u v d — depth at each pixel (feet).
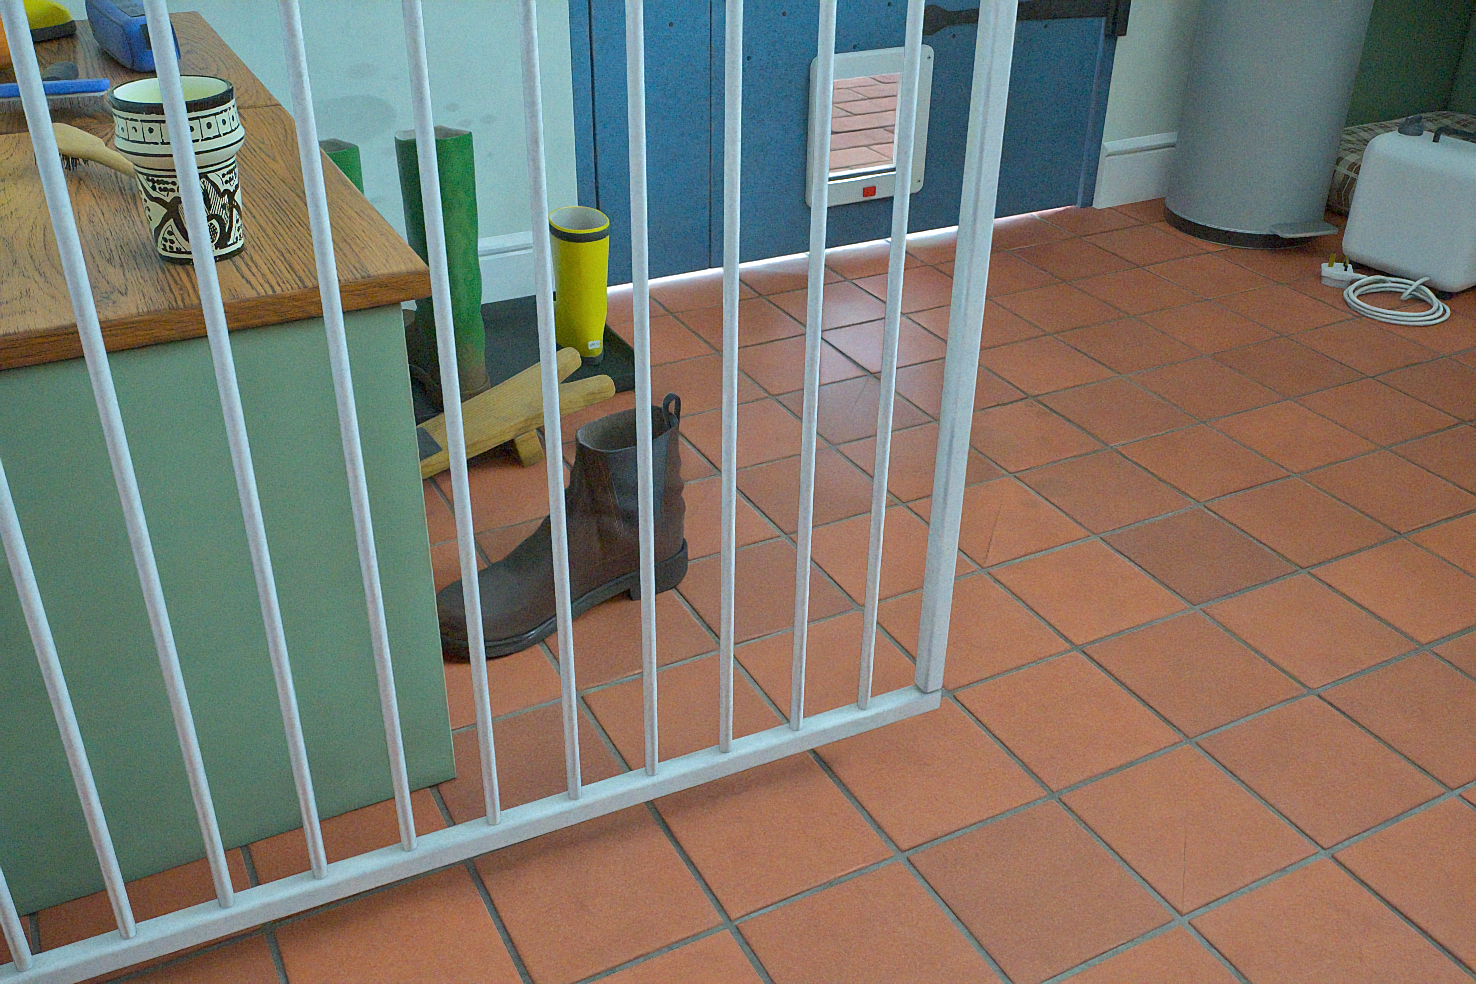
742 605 4.724
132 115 2.971
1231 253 7.790
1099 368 6.432
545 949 3.428
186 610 3.319
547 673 4.385
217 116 3.034
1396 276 7.522
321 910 3.536
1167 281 7.402
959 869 3.686
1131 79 8.140
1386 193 7.275
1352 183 8.177
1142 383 6.302
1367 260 7.484
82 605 3.190
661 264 7.200
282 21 2.403
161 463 3.126
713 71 6.842
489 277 6.720
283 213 3.490
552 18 6.339
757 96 7.020
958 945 3.462
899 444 5.753
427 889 3.593
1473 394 6.261
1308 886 3.653
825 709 4.253
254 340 3.099
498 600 4.444
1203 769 4.044
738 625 4.623
